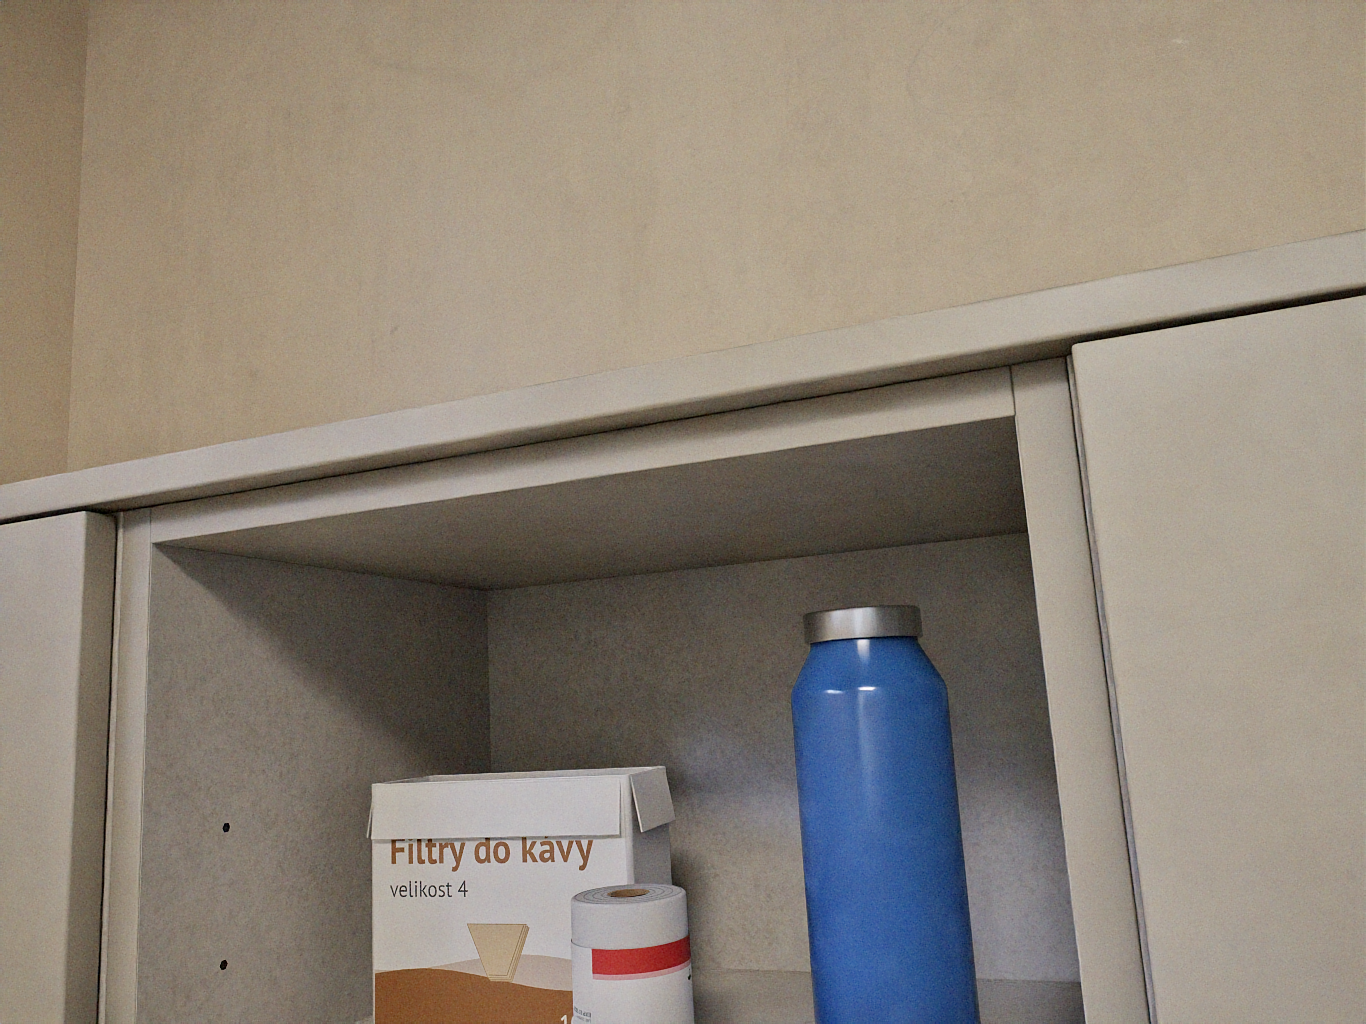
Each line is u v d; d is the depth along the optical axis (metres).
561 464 0.419
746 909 0.659
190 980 0.489
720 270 0.764
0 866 0.478
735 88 0.781
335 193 0.916
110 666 0.493
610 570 0.689
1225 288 0.318
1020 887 0.601
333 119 0.930
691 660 0.696
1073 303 0.334
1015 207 0.689
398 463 0.446
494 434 0.411
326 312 0.901
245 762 0.535
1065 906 0.591
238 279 0.945
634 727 0.705
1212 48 0.657
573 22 0.846
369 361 0.875
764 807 0.664
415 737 0.666
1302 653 0.297
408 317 0.866
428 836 0.549
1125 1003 0.317
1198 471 0.314
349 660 0.617
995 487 0.480
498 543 0.556
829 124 0.748
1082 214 0.672
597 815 0.523
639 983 0.442
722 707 0.683
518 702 0.741
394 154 0.897
